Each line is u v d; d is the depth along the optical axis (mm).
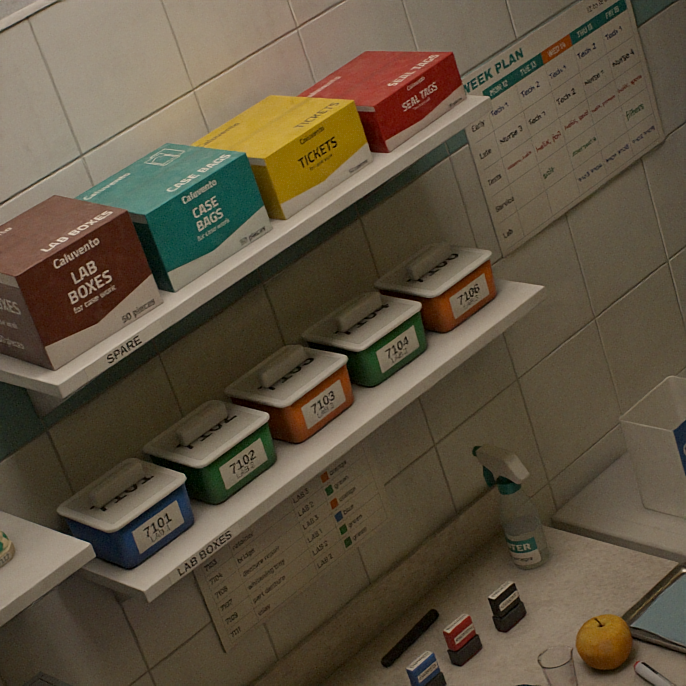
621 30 3288
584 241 3309
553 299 3278
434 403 3129
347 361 2793
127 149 2678
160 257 2486
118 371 2718
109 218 2426
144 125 2690
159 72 2695
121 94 2659
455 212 3101
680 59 3407
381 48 2953
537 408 3289
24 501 2646
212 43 2747
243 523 2593
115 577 2550
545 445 3315
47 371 2414
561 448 3342
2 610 2364
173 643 2847
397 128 2713
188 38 2719
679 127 3432
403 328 2801
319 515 2992
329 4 2876
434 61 2761
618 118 3314
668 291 3471
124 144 2673
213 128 2768
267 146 2602
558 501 3356
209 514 2619
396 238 3026
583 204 3295
